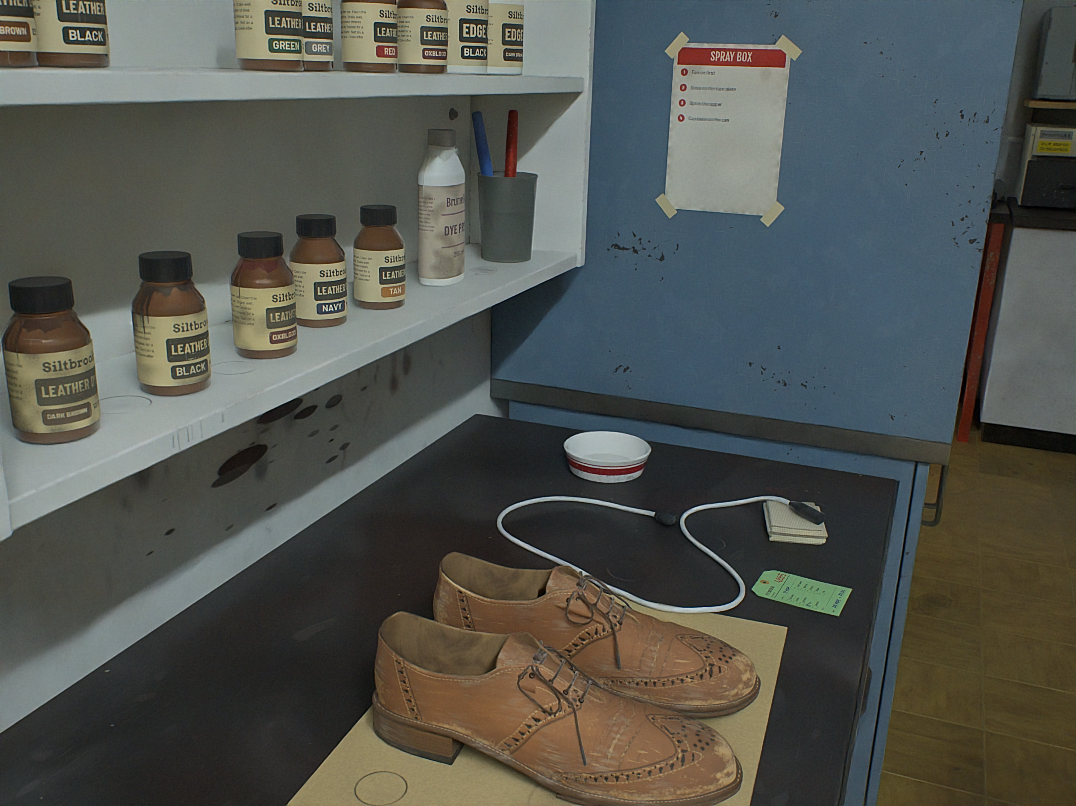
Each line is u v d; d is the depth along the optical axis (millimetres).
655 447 1415
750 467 1353
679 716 745
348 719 808
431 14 986
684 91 1339
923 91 1238
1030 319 3818
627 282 1442
